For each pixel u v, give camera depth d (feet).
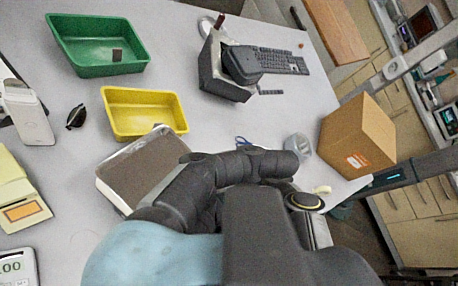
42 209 1.355
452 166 4.912
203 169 0.398
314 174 3.026
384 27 6.384
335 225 7.435
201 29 2.495
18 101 1.104
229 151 0.474
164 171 1.588
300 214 0.440
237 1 7.589
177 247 0.207
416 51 3.050
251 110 2.668
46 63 1.617
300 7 4.460
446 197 6.664
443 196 6.706
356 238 7.907
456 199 6.520
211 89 2.194
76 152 1.575
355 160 3.049
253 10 5.089
